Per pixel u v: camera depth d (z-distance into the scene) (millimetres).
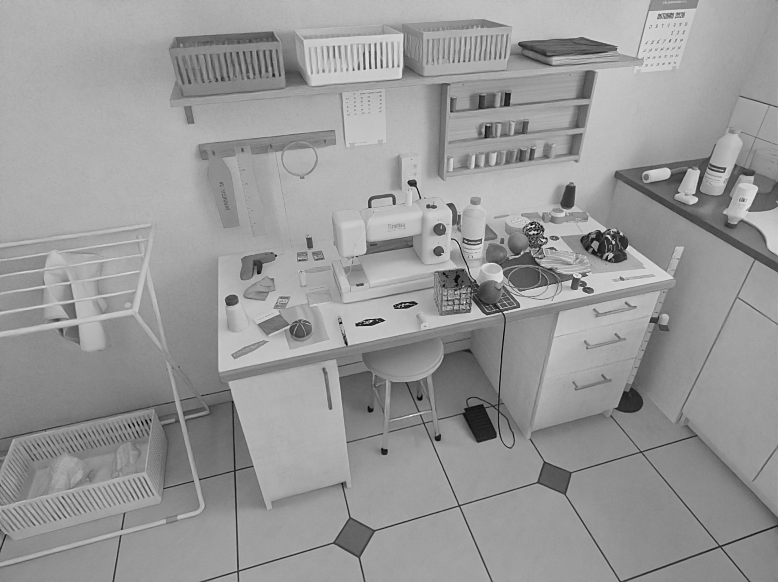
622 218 2182
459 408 2191
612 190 2198
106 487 1712
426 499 1836
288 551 1688
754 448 1741
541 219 2029
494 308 1540
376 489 1873
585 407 2002
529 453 1993
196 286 1876
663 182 2022
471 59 1462
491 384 2306
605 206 2240
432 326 1477
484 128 1841
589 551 1671
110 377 1995
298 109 1621
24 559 1665
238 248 1838
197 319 1959
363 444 2042
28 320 1761
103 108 1461
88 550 1702
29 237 1604
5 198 1520
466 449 2014
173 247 1763
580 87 1860
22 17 1293
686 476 1897
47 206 1568
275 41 1417
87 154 1517
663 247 1982
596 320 1708
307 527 1756
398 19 1554
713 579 1592
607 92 1914
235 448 2036
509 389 2121
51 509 1696
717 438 1891
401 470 1939
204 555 1681
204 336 2014
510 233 1917
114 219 1650
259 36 1443
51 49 1347
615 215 2222
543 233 1792
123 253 1723
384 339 1433
